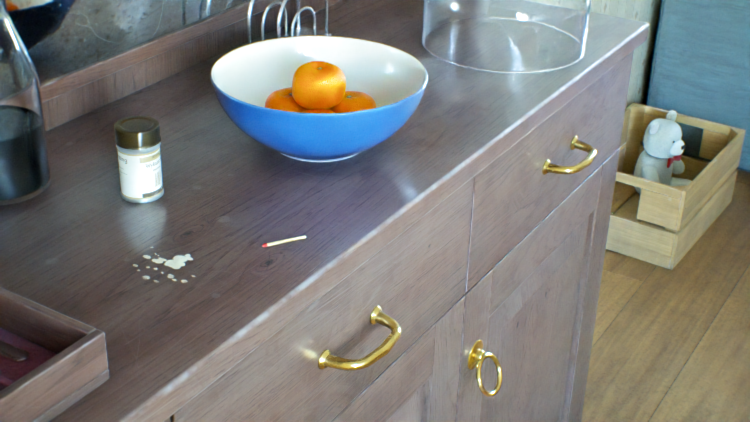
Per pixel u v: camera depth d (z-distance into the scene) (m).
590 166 1.675
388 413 1.274
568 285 1.747
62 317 0.863
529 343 1.656
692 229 2.816
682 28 3.116
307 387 1.087
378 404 1.243
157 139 1.109
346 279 1.096
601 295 2.652
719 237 2.920
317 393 1.109
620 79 1.686
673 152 2.970
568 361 1.886
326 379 1.117
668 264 2.760
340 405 1.161
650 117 3.132
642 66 3.301
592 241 1.791
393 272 1.184
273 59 1.322
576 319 1.857
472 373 1.477
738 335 2.516
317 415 1.122
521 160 1.420
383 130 1.171
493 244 1.415
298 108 1.246
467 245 1.341
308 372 1.080
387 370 1.240
